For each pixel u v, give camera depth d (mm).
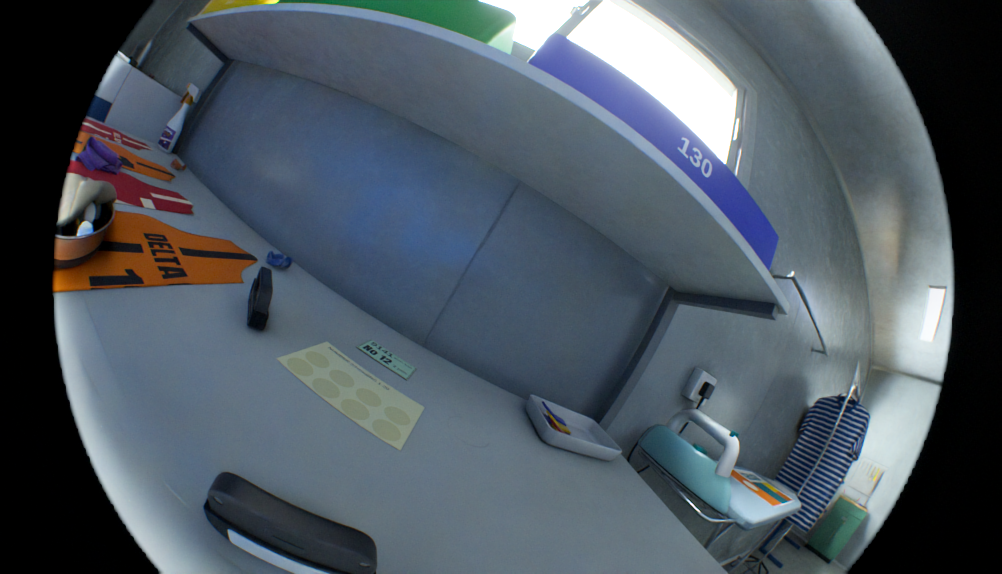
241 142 453
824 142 739
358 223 513
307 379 215
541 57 237
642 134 255
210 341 147
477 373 555
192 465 56
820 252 733
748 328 653
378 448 195
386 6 210
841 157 679
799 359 729
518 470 274
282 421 148
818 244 728
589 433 502
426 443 242
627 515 248
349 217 510
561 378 578
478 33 225
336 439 173
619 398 539
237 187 462
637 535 207
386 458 189
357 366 301
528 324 563
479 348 554
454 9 219
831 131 633
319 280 507
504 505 202
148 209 153
